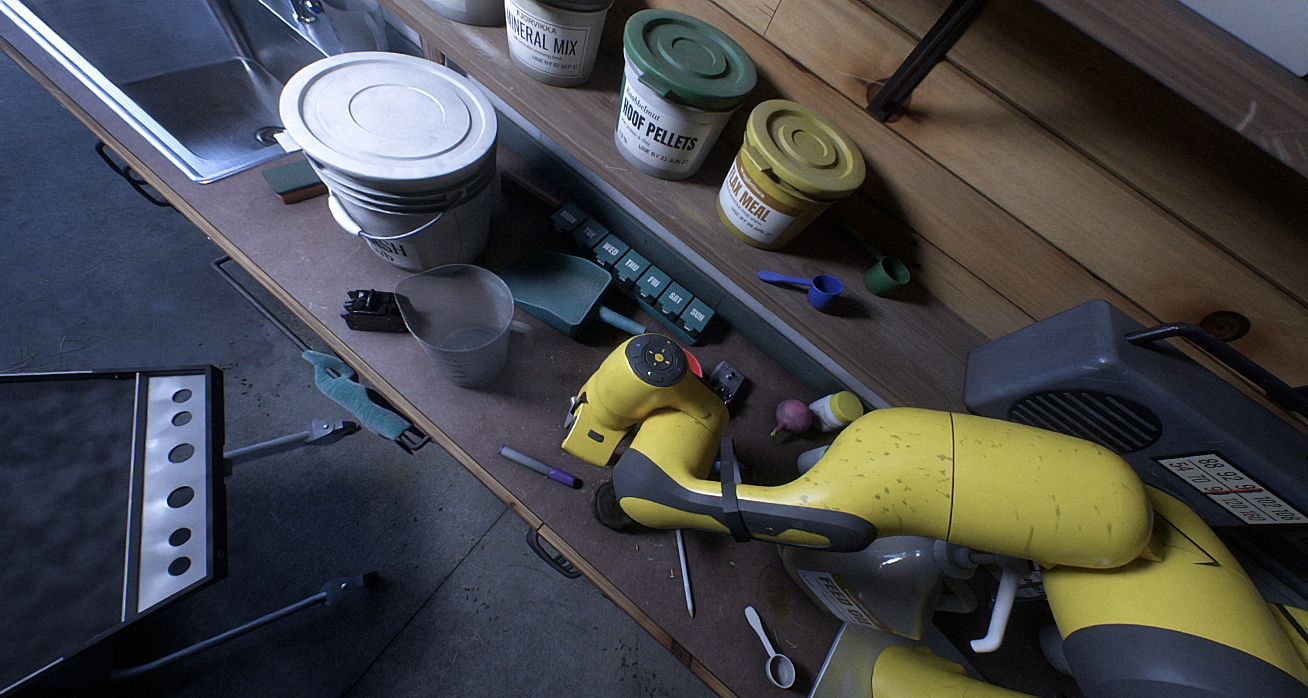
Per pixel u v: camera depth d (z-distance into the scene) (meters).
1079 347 0.417
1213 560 0.260
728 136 0.654
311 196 0.776
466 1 0.575
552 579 1.356
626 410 0.448
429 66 0.653
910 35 0.458
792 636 0.661
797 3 0.492
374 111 0.582
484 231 0.782
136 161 0.714
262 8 0.996
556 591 1.344
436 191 0.589
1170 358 0.414
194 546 0.632
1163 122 0.387
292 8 0.969
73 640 0.556
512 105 0.576
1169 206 0.420
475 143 0.611
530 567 1.354
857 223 0.623
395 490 1.345
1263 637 0.235
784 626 0.665
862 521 0.314
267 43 1.097
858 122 0.535
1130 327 0.420
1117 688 0.247
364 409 0.688
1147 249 0.451
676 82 0.434
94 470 0.641
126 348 1.314
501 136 0.973
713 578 0.668
